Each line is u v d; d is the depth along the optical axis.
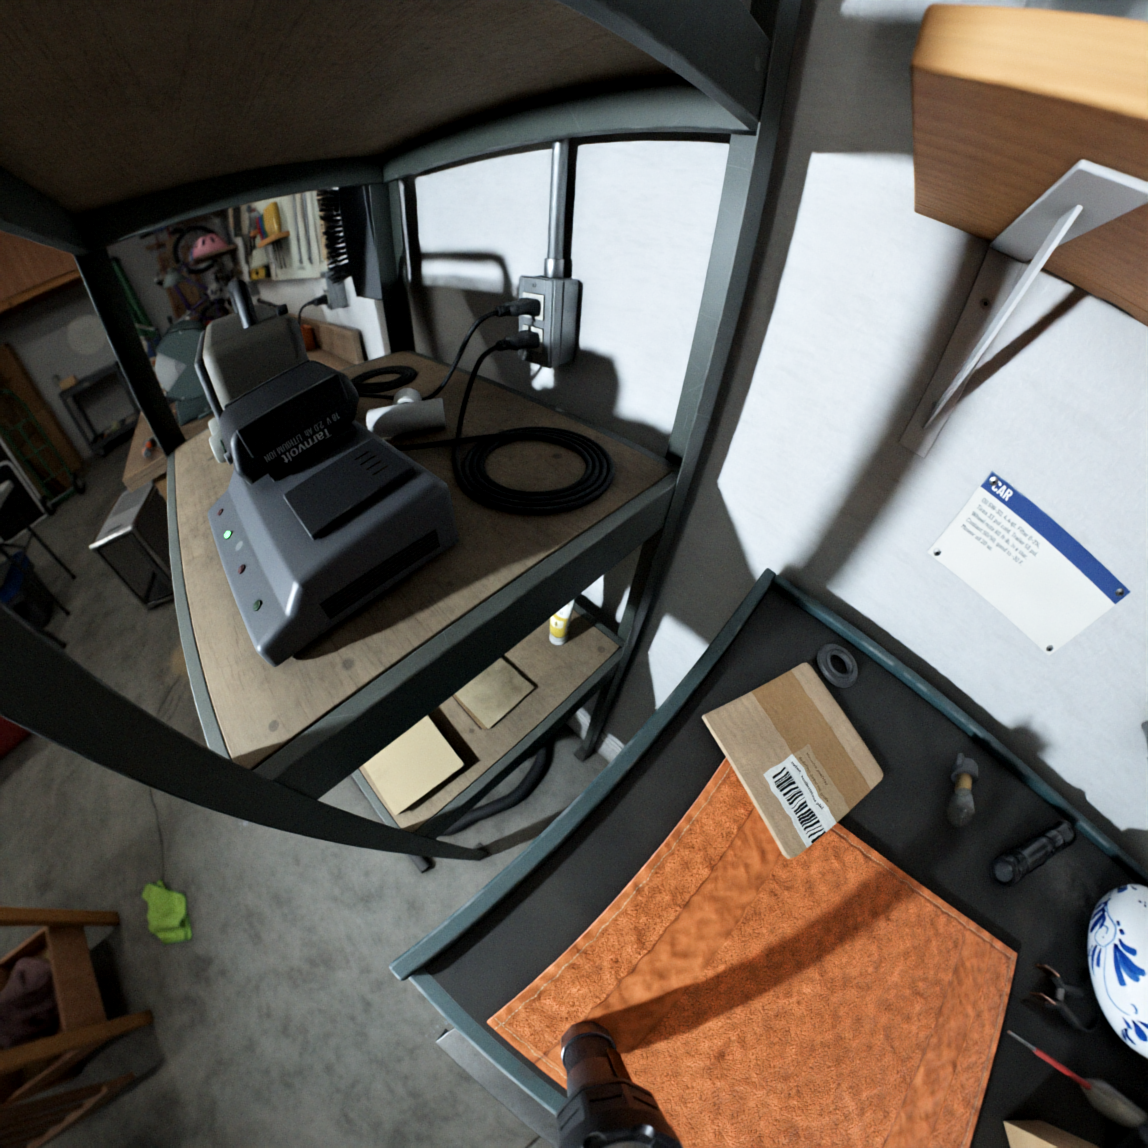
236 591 0.210
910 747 0.243
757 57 0.093
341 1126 0.330
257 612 0.198
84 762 0.782
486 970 0.152
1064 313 0.100
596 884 0.191
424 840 0.420
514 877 0.185
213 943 0.575
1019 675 0.222
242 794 0.147
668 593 0.554
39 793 0.630
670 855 0.200
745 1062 0.108
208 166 0.192
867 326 0.213
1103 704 0.153
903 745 0.244
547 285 0.348
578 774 1.083
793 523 0.357
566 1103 0.065
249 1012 0.477
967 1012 0.093
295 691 0.199
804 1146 0.065
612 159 0.251
